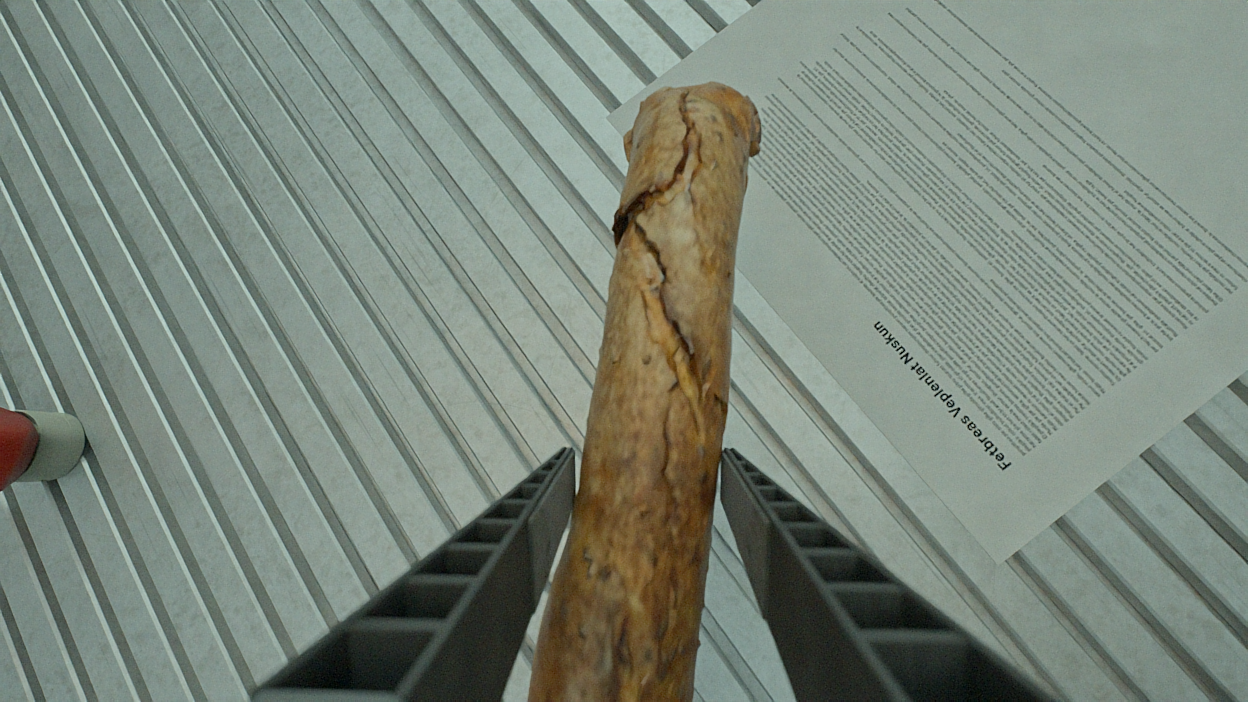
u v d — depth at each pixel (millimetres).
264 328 320
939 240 282
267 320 325
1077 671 238
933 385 268
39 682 295
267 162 344
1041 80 292
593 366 292
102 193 362
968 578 251
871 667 55
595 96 324
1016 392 263
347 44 369
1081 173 280
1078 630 251
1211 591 240
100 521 309
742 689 253
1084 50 292
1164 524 245
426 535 285
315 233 330
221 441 310
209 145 353
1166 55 286
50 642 299
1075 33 295
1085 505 250
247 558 303
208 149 351
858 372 274
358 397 305
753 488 118
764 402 277
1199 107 279
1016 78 294
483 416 294
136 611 296
